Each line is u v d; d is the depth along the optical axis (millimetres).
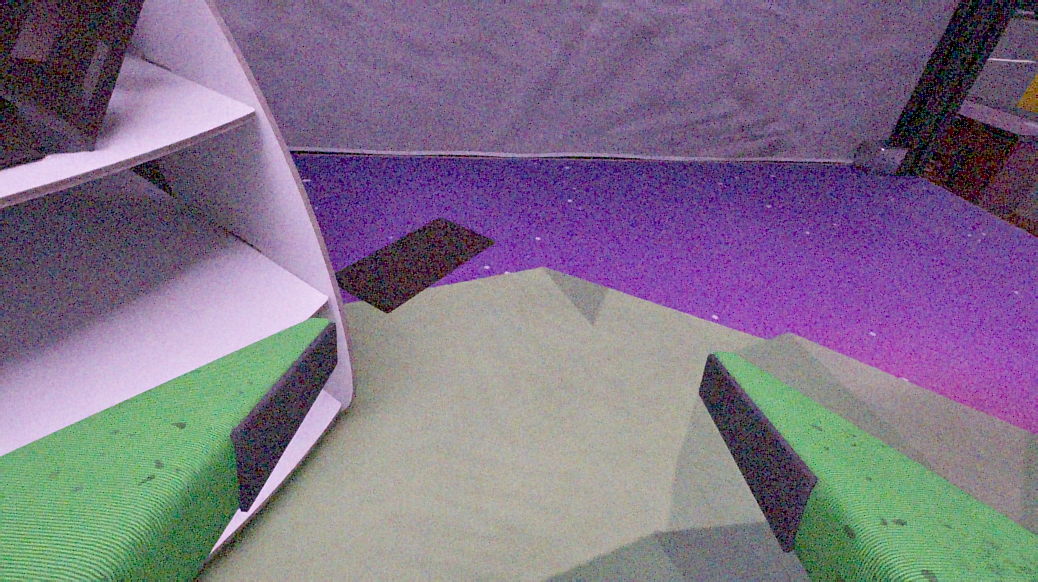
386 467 268
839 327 403
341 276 392
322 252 221
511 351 347
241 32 508
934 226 574
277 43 519
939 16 619
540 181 576
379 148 593
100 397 177
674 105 625
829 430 77
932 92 644
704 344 372
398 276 399
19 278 223
